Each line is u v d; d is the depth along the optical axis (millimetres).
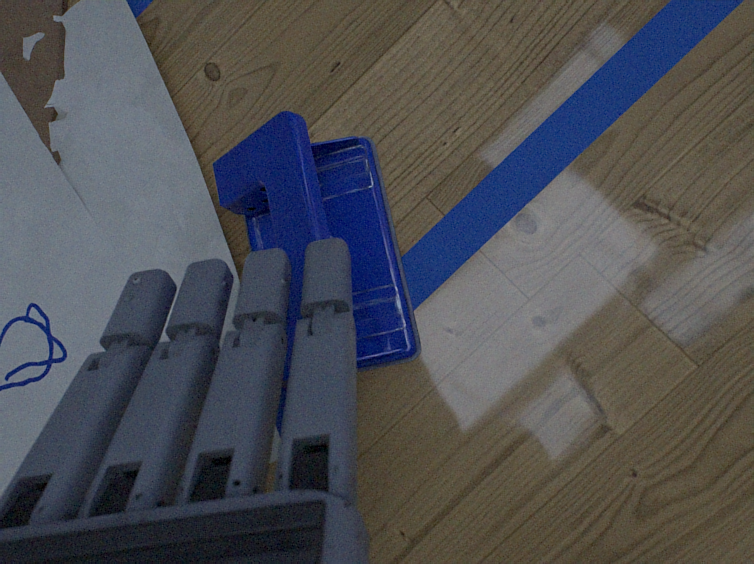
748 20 212
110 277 248
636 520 202
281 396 231
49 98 261
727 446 199
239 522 73
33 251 254
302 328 124
